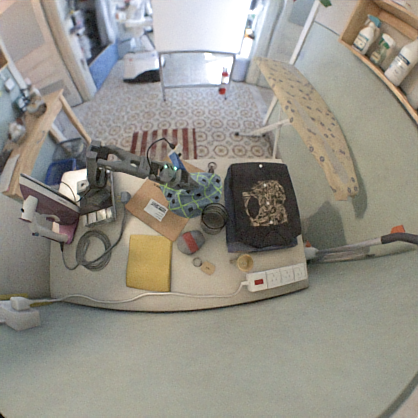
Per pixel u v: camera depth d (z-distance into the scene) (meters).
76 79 1.440
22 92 0.611
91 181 0.390
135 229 0.529
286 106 0.743
